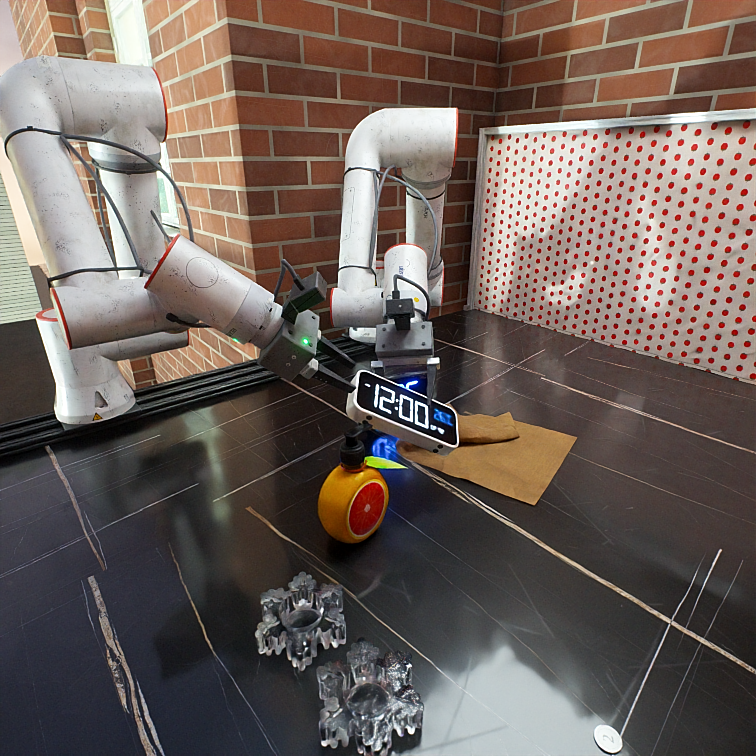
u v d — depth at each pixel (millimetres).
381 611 591
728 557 669
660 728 467
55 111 723
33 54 2708
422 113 1007
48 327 903
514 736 461
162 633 565
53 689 505
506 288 1687
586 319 1487
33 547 693
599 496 793
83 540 705
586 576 640
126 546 694
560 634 561
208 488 817
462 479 837
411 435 731
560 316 1549
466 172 1778
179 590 622
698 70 1270
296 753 449
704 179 1158
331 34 1315
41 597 612
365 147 1016
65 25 2182
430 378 780
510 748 452
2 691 503
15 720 477
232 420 1035
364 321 955
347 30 1339
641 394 1142
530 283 1603
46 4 2123
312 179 1416
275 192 1360
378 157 1036
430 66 1539
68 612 592
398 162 1051
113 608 597
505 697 495
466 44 1597
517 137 1504
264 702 492
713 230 1171
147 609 595
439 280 1339
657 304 1317
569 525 730
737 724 470
